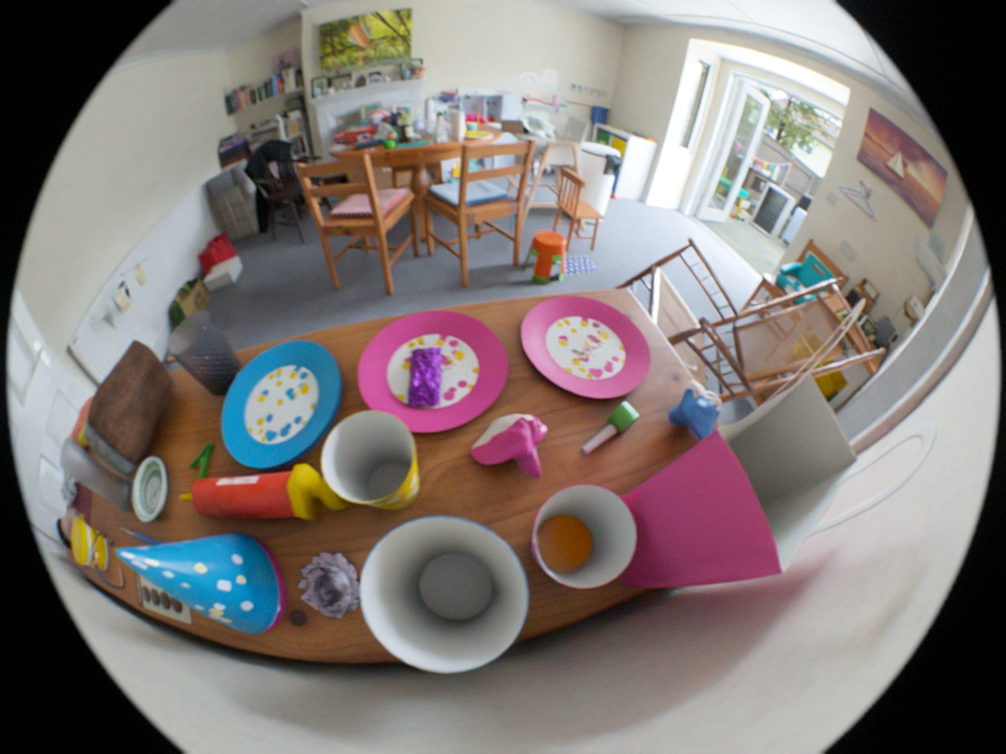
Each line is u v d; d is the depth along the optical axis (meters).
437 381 0.348
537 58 2.297
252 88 1.509
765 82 1.179
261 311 1.578
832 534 0.110
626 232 2.455
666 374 0.388
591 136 3.308
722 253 2.563
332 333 0.391
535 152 1.934
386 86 1.980
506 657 0.206
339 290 1.711
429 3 1.350
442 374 0.362
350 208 1.450
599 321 0.438
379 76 1.875
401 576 0.146
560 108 2.916
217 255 1.728
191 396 0.302
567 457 0.310
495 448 0.277
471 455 0.295
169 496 0.209
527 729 0.077
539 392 0.357
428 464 0.295
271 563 0.197
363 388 0.329
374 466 0.279
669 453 0.317
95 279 0.513
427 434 0.315
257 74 1.396
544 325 0.419
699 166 2.560
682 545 0.154
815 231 1.255
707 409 0.286
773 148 3.542
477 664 0.091
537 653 0.199
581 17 1.804
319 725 0.066
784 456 0.180
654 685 0.085
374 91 2.010
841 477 0.108
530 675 0.151
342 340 0.384
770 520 0.156
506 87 2.584
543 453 0.312
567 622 0.210
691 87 1.836
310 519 0.229
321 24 1.149
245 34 0.785
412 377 0.346
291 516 0.222
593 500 0.221
